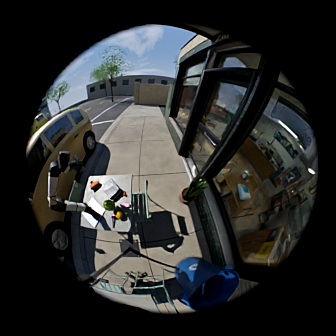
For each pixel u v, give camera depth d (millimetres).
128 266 583
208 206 1132
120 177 808
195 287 202
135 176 1660
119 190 670
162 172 1854
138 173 1719
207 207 1155
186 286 256
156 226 1149
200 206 1347
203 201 1265
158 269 656
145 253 815
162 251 888
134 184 1546
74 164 282
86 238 615
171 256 846
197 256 865
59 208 153
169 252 891
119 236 890
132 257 716
